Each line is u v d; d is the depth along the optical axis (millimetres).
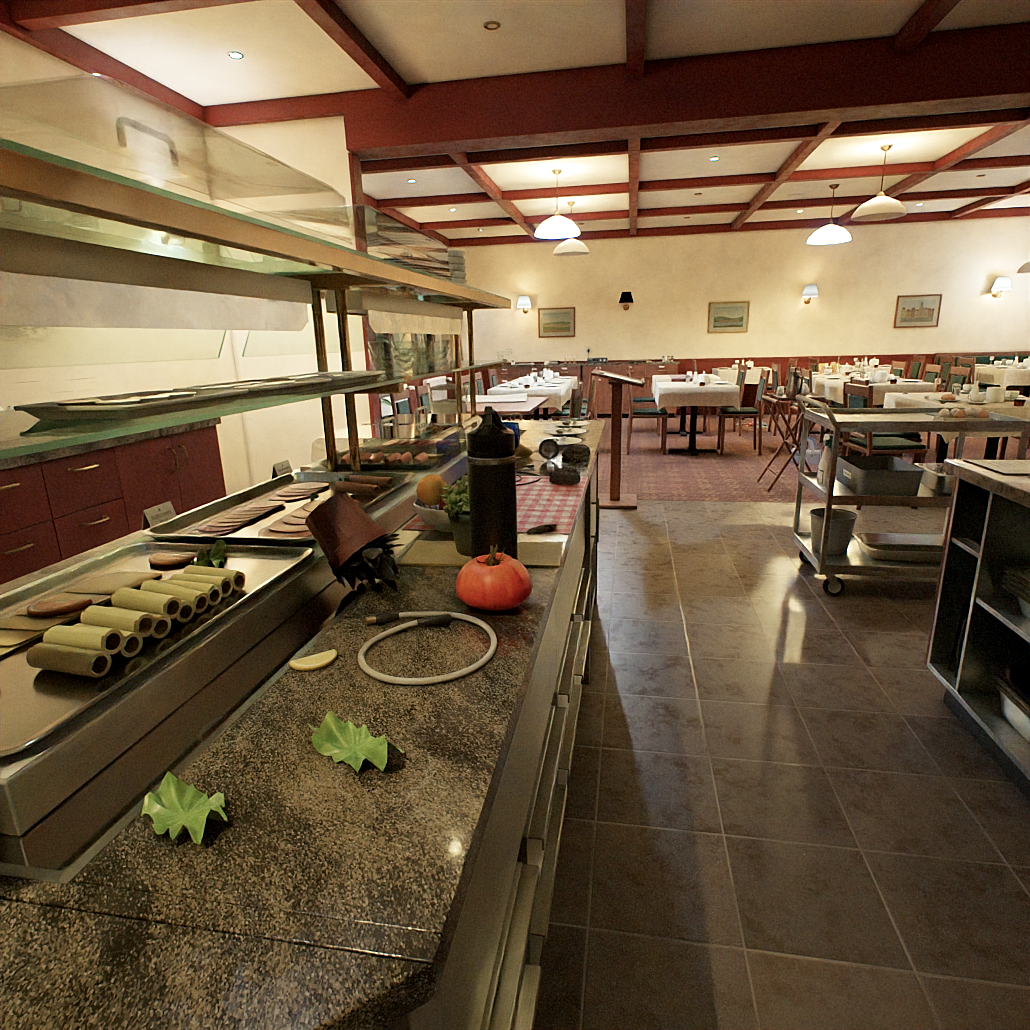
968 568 2147
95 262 797
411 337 8587
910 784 1858
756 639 2765
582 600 1981
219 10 3230
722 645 2720
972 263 9413
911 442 4688
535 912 1137
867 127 5184
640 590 3334
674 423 9689
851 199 8062
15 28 3126
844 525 3263
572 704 1780
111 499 2999
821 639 2750
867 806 1776
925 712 2205
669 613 3048
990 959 1337
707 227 9840
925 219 9312
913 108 3874
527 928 882
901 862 1586
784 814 1755
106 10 3026
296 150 4528
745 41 3726
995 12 3462
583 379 10373
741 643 2733
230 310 1063
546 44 3697
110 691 594
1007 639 1992
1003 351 9641
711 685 2411
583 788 1877
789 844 1651
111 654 688
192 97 4338
